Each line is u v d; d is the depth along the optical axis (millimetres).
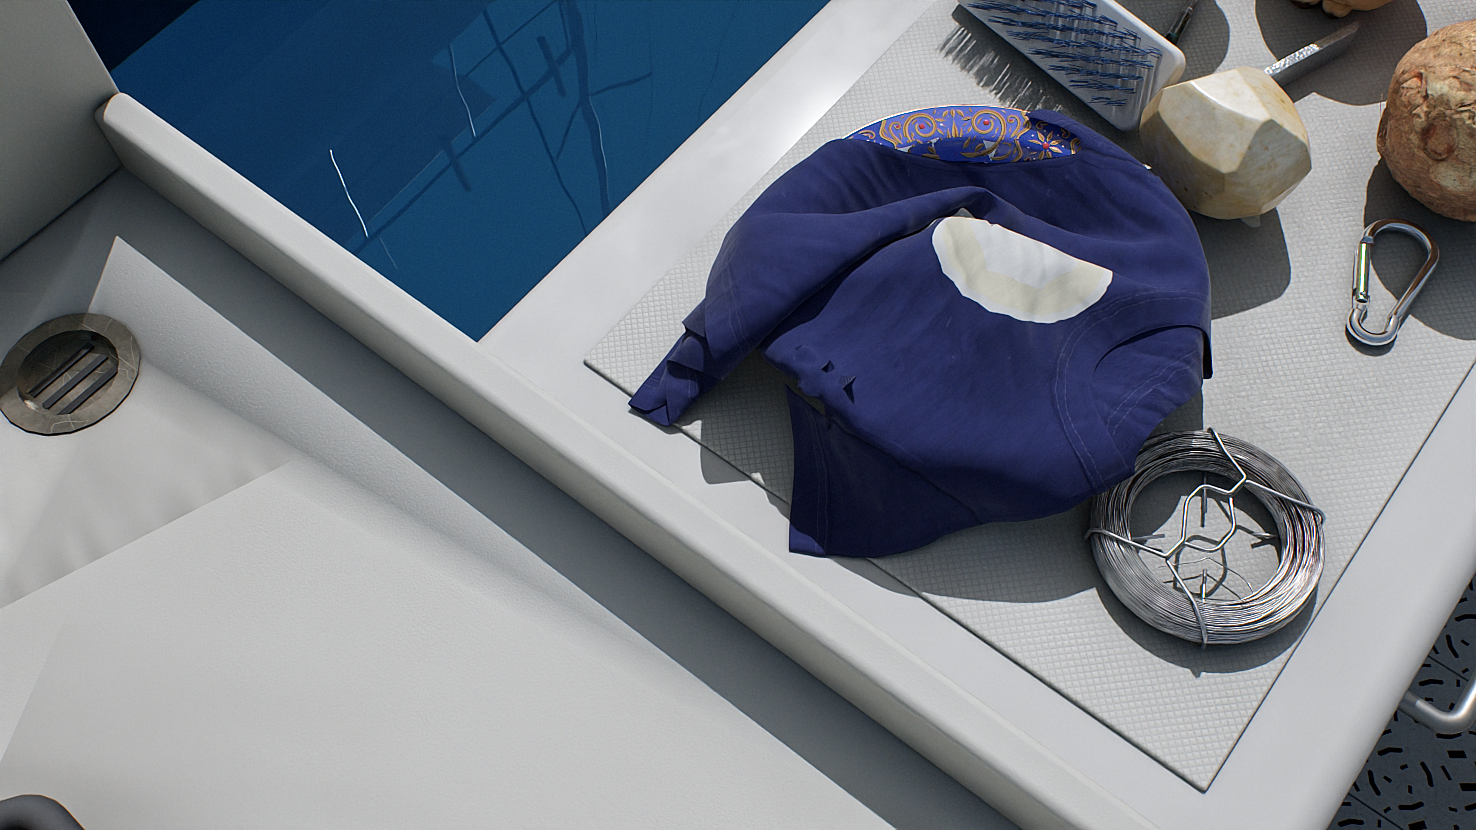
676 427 818
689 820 429
